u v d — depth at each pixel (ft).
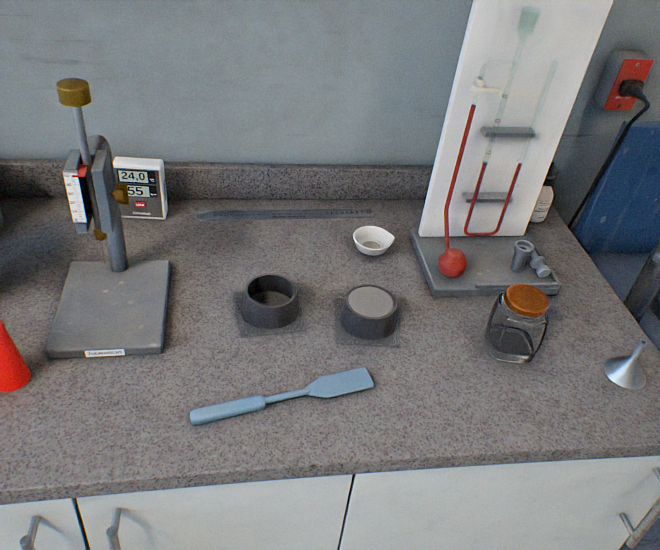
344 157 3.910
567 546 3.479
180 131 3.647
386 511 2.972
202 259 3.432
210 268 3.380
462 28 3.486
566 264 3.717
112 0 3.152
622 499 3.205
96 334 2.864
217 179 3.803
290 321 3.084
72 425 2.557
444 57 3.579
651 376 3.079
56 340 2.816
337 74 3.554
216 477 2.474
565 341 3.208
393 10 3.369
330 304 3.250
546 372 3.028
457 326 3.214
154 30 3.268
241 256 3.484
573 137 4.056
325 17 3.342
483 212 3.623
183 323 3.046
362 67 3.548
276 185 3.889
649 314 3.941
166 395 2.709
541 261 3.501
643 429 2.824
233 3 3.234
